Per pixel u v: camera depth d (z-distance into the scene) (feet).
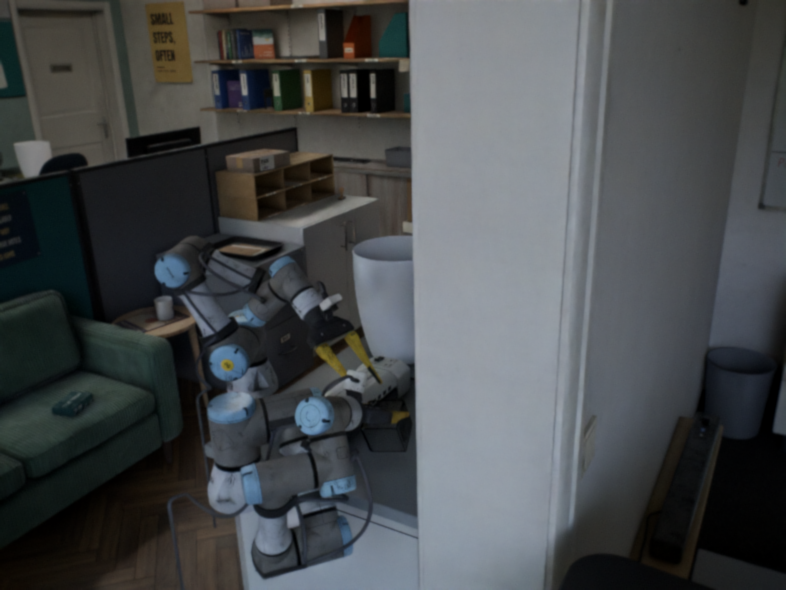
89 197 10.728
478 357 3.180
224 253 11.654
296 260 12.108
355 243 13.562
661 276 5.365
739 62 8.398
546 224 2.820
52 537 8.668
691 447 7.454
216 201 13.123
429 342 3.288
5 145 19.377
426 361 3.332
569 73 2.591
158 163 11.792
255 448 4.350
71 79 21.394
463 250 3.045
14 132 19.544
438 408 3.385
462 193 2.961
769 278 10.408
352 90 17.558
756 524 8.559
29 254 10.003
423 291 3.215
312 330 4.838
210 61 19.496
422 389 3.397
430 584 3.789
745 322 10.772
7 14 18.801
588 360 3.184
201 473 9.876
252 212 12.753
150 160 11.637
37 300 9.392
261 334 5.640
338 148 19.536
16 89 19.321
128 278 11.606
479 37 2.716
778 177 9.895
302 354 12.691
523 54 2.653
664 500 6.661
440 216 3.048
